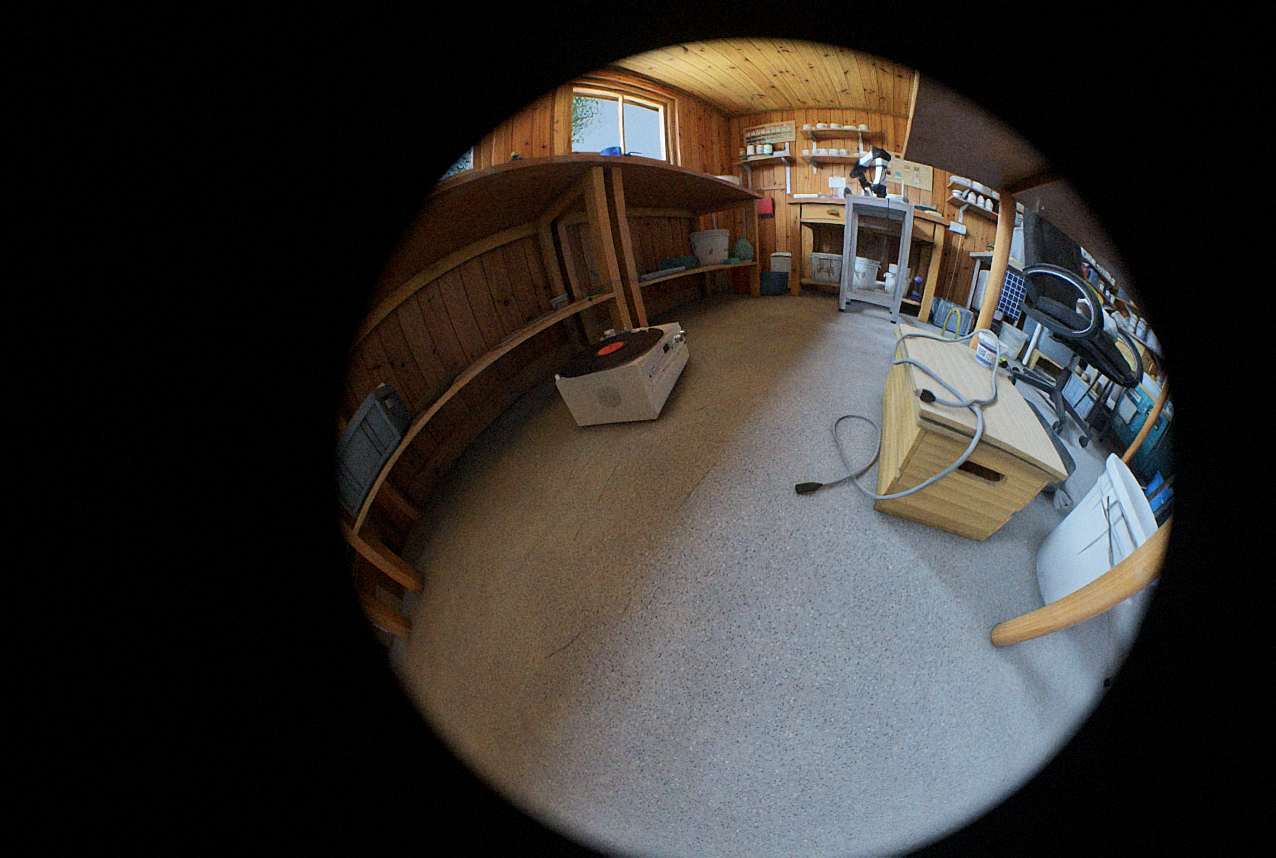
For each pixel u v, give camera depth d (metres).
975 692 0.137
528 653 0.190
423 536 0.266
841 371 0.705
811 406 0.573
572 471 0.458
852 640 0.240
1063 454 0.269
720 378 0.688
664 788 0.091
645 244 1.089
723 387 0.650
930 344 0.365
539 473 0.457
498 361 0.636
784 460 0.456
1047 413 0.604
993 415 0.207
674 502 0.400
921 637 0.223
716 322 1.145
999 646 0.165
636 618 0.265
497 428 0.645
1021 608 0.194
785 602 0.284
